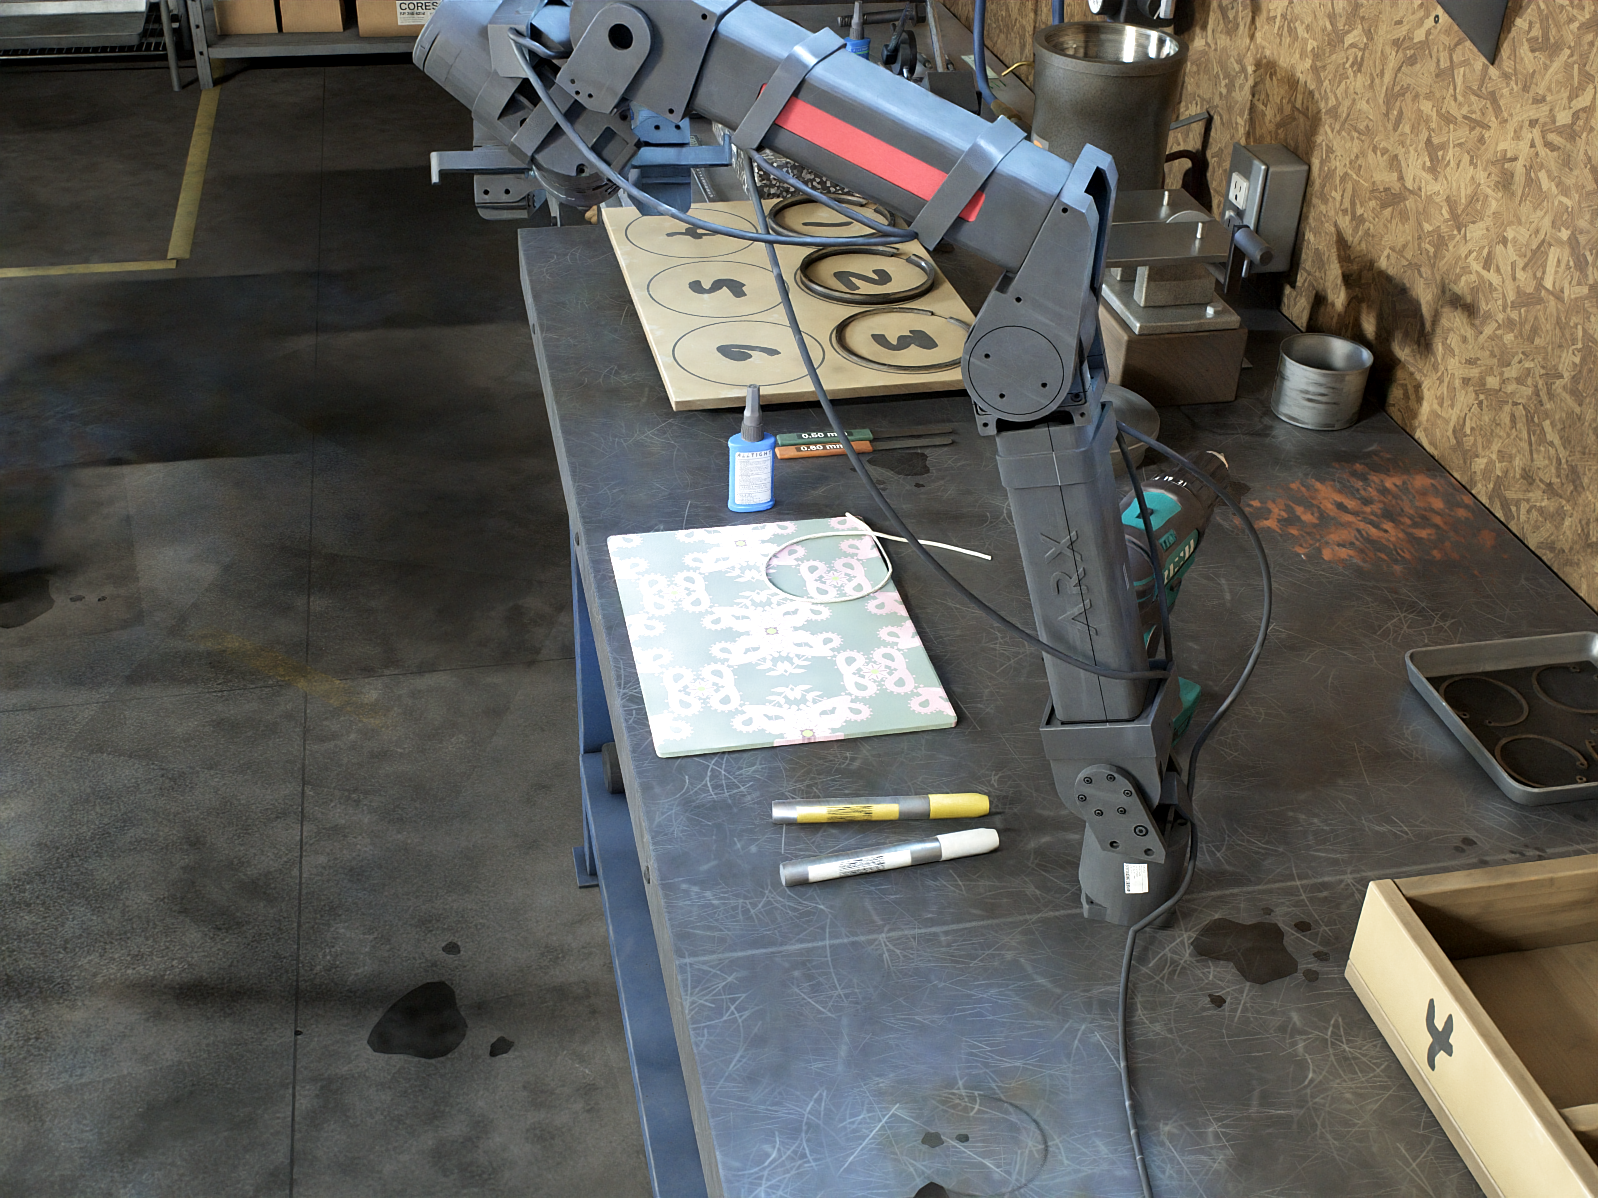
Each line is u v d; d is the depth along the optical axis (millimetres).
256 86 5230
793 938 1054
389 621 2917
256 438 3427
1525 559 1441
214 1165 2001
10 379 3607
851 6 2858
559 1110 2080
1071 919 1074
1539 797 1162
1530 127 1410
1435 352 1571
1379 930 994
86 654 2816
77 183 4532
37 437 3406
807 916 1070
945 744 1215
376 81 5305
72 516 3166
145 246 4205
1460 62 1495
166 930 2309
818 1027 996
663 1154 1760
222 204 4439
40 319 3848
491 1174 2001
